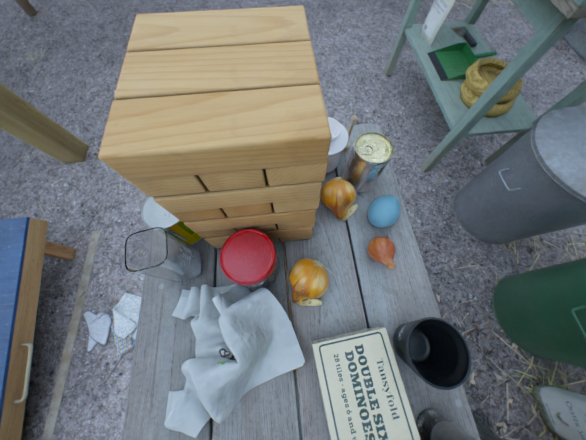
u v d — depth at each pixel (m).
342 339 0.357
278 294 0.429
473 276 1.186
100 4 2.122
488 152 1.490
